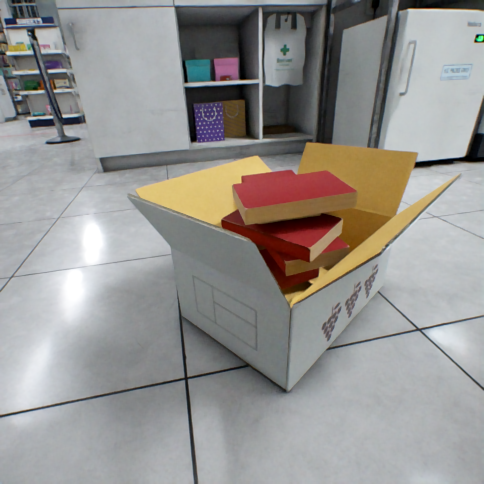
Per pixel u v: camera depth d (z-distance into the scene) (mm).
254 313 410
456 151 1446
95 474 349
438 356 471
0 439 390
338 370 458
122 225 1004
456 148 1439
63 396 442
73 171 1767
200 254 421
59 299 655
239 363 480
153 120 1608
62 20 1344
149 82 1524
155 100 1566
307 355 438
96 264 782
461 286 624
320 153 673
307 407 409
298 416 398
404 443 362
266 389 436
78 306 630
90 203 1226
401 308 574
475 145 1455
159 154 1755
